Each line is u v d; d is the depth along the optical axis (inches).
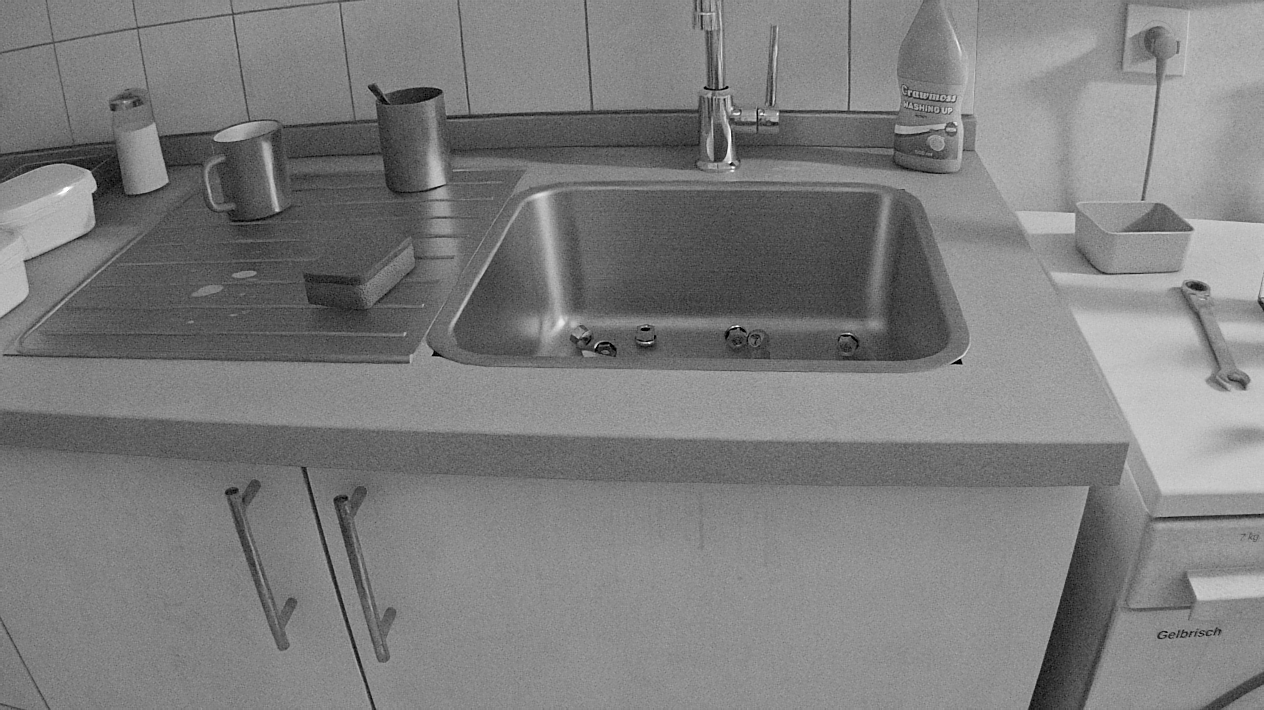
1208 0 40.74
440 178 44.03
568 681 34.11
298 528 32.26
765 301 44.40
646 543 30.64
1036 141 45.59
